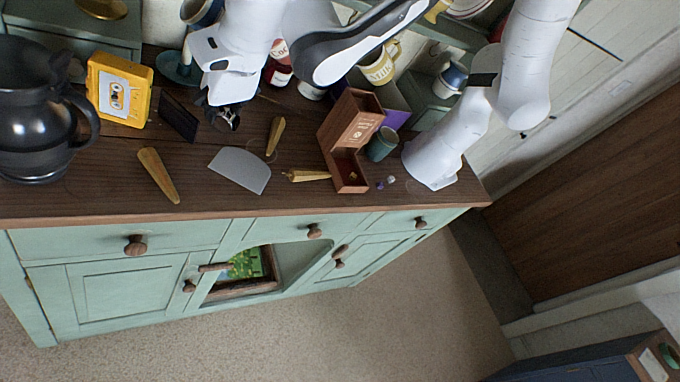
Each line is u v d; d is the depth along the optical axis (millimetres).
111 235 622
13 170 450
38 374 1020
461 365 1770
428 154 952
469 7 943
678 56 1630
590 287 2063
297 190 753
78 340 1109
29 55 403
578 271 2136
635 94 1849
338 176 804
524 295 2363
